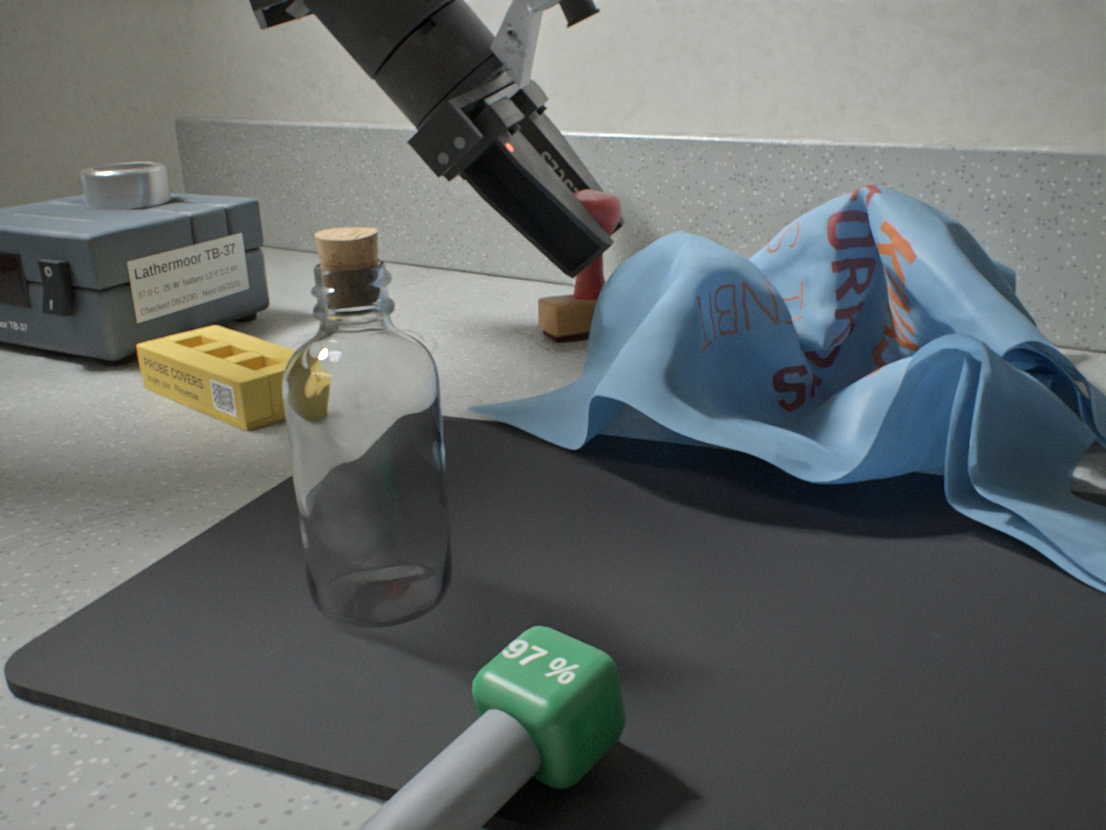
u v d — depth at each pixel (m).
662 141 0.589
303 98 0.757
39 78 0.928
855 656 0.267
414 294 0.649
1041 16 0.483
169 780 0.239
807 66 0.550
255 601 0.303
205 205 0.571
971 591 0.294
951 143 0.508
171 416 0.462
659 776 0.228
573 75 0.629
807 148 0.544
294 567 0.321
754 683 0.258
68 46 0.892
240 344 0.485
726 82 0.577
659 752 0.235
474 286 0.662
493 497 0.363
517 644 0.231
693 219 0.592
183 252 0.549
